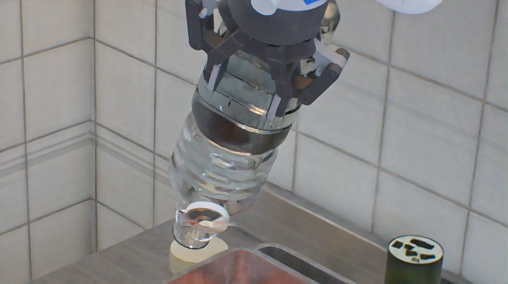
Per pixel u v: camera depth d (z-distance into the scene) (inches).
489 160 62.34
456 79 62.30
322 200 71.59
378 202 68.54
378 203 68.56
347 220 70.64
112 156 84.63
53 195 85.16
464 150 63.27
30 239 84.99
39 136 82.37
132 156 83.05
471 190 63.71
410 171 66.24
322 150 70.40
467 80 61.84
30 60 79.58
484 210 63.50
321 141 70.25
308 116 70.39
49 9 79.27
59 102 82.63
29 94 80.50
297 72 40.45
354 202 69.84
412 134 65.39
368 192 68.85
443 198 65.18
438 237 66.22
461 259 65.54
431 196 65.72
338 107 68.56
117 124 83.17
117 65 81.30
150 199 83.05
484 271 64.67
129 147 82.99
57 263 87.70
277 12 35.91
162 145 80.45
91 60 83.12
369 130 67.44
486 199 63.20
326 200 71.36
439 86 63.19
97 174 86.49
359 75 66.78
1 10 76.51
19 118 80.58
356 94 67.34
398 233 68.17
